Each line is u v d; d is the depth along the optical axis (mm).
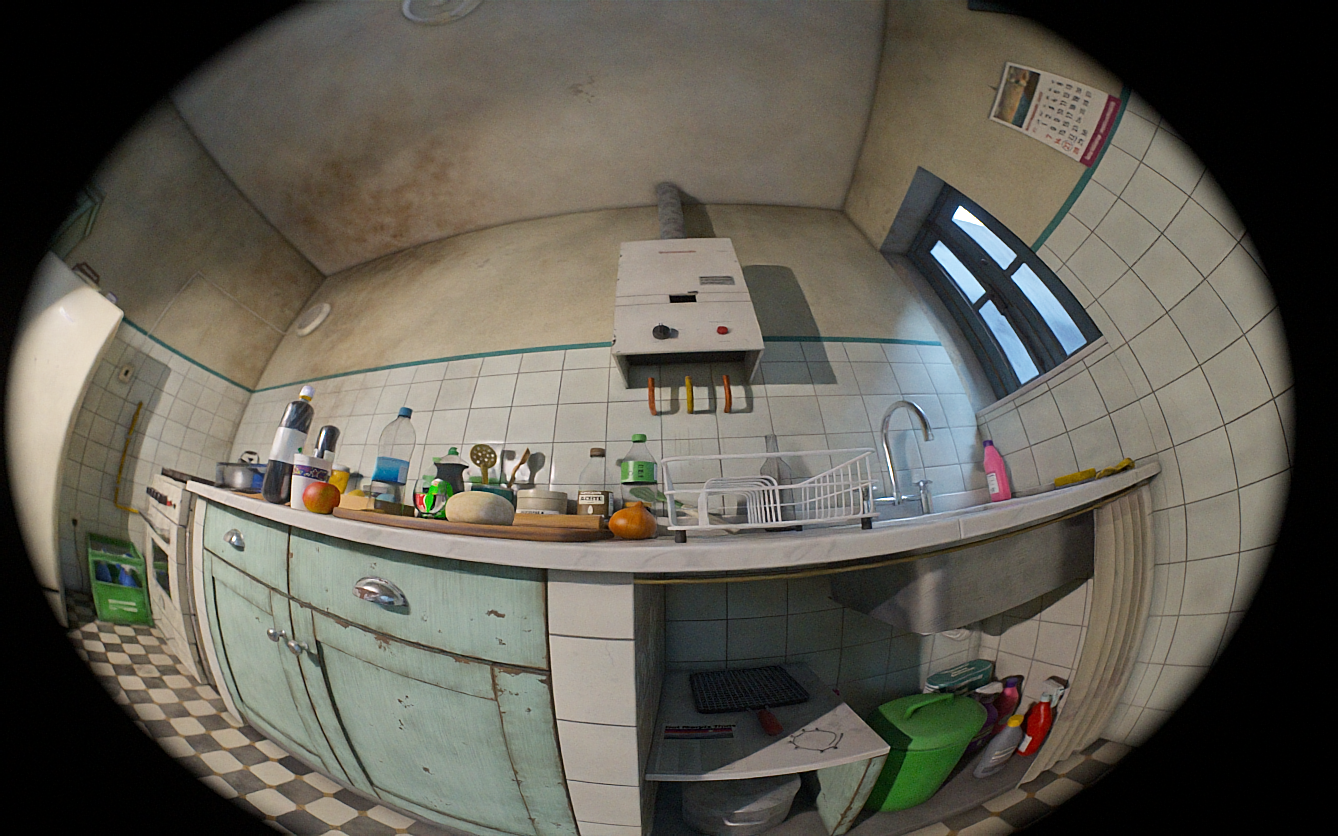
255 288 1196
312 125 555
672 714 435
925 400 950
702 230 1430
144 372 543
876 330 1095
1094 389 419
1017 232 517
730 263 967
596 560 303
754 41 483
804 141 1064
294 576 340
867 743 232
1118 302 285
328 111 515
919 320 1106
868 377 1005
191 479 451
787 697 462
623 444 977
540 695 269
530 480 951
